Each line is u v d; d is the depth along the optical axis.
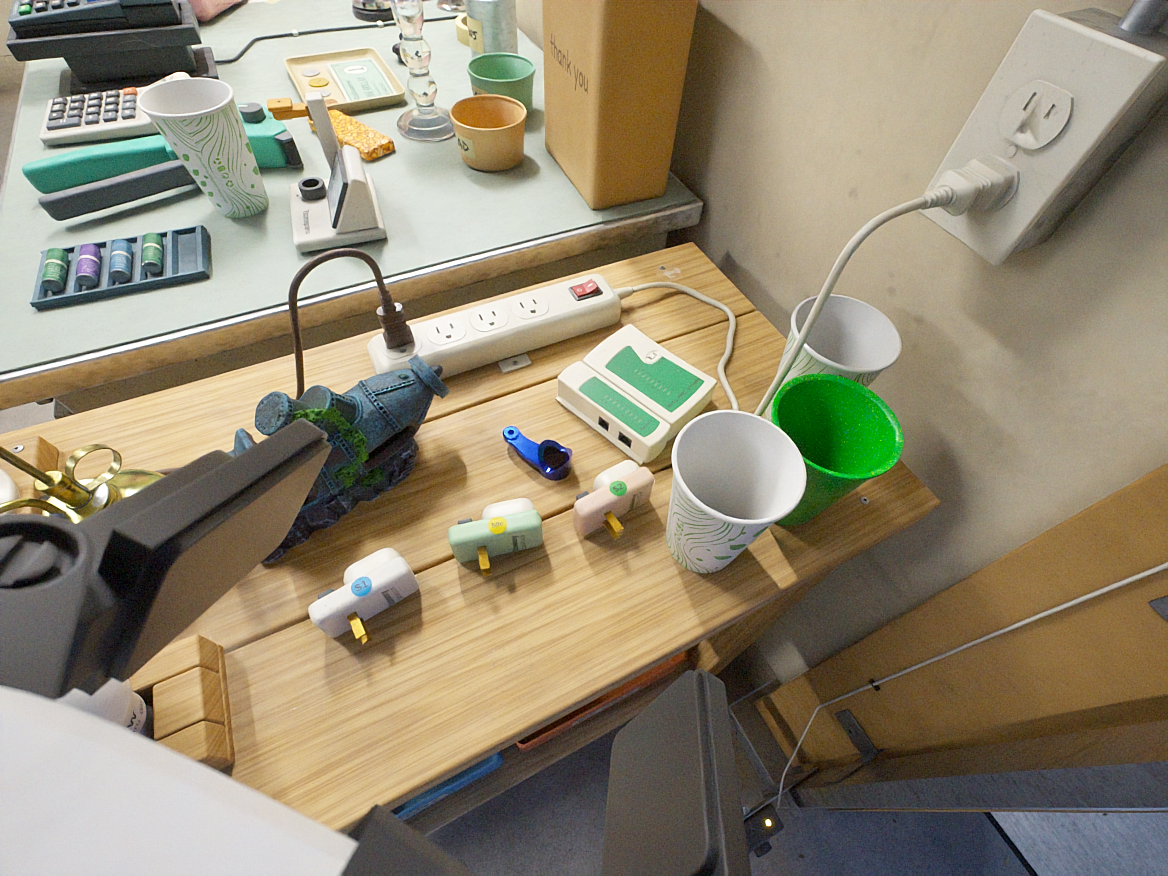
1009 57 0.300
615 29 0.479
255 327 0.504
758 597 0.385
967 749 0.516
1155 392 0.333
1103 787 0.345
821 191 0.503
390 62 0.828
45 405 1.328
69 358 0.457
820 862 0.883
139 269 0.509
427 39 0.887
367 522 0.402
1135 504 0.346
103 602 0.065
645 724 0.115
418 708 0.331
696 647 0.824
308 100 0.511
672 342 0.530
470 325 0.484
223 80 0.762
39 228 0.549
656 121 0.565
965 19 0.356
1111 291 0.335
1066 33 0.276
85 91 0.711
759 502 0.372
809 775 0.828
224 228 0.567
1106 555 0.372
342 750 0.316
